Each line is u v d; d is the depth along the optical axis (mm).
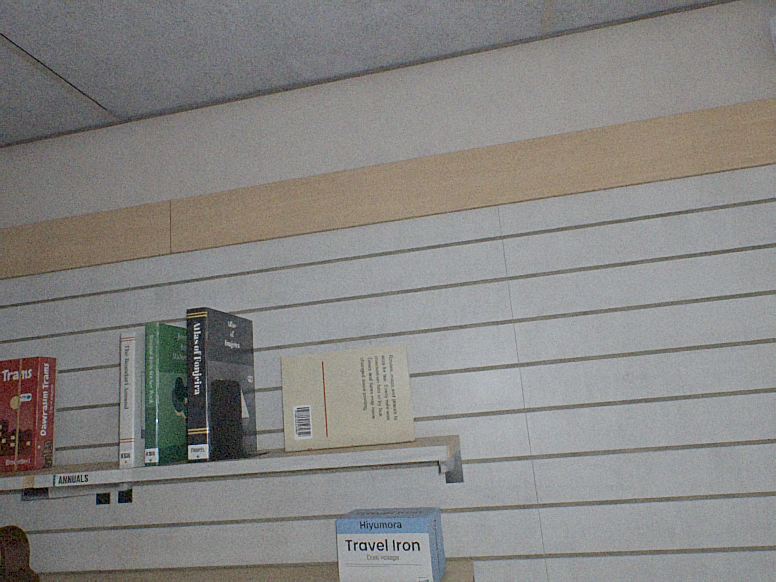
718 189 1206
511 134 1343
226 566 1283
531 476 1175
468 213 1310
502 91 1368
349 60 1391
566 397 1190
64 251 1507
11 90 1387
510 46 1386
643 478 1132
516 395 1212
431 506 1205
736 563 1072
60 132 1601
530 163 1289
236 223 1416
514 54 1380
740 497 1101
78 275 1498
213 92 1480
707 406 1132
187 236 1438
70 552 1355
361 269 1338
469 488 1196
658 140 1240
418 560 1021
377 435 1119
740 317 1150
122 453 1106
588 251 1238
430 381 1255
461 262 1291
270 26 1244
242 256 1409
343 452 1007
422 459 973
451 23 1285
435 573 1027
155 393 1116
